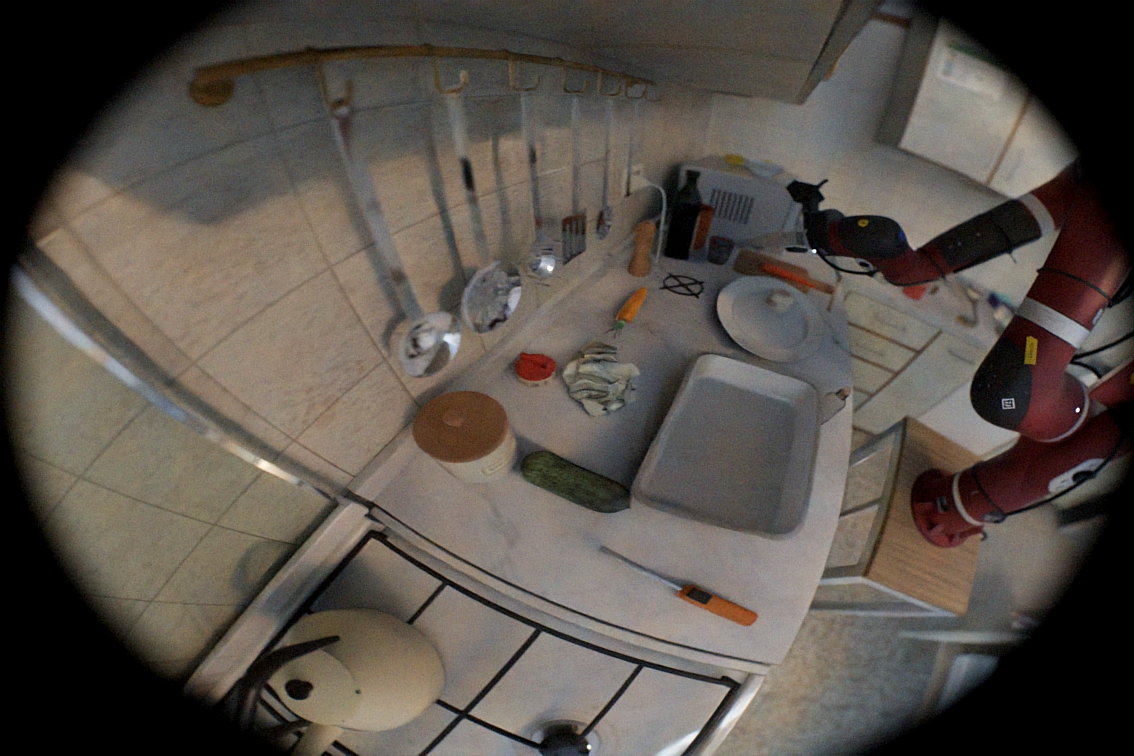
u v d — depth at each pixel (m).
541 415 0.518
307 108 0.142
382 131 0.208
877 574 0.338
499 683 0.240
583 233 0.492
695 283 0.778
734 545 0.361
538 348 0.621
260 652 0.190
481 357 0.540
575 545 0.373
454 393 0.416
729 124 1.032
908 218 0.930
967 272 0.903
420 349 0.344
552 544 0.374
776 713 0.485
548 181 0.457
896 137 0.581
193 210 0.122
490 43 0.211
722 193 0.839
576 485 0.388
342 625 0.205
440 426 0.380
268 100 0.114
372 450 0.401
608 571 0.346
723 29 0.161
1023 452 0.247
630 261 0.789
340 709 0.114
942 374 0.856
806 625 0.749
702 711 0.198
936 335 0.789
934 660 0.452
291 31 0.084
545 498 0.421
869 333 0.948
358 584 0.325
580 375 0.530
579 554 0.364
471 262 0.418
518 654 0.252
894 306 0.806
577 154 0.363
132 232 0.092
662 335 0.647
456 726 0.182
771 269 0.793
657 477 0.439
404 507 0.401
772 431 0.485
